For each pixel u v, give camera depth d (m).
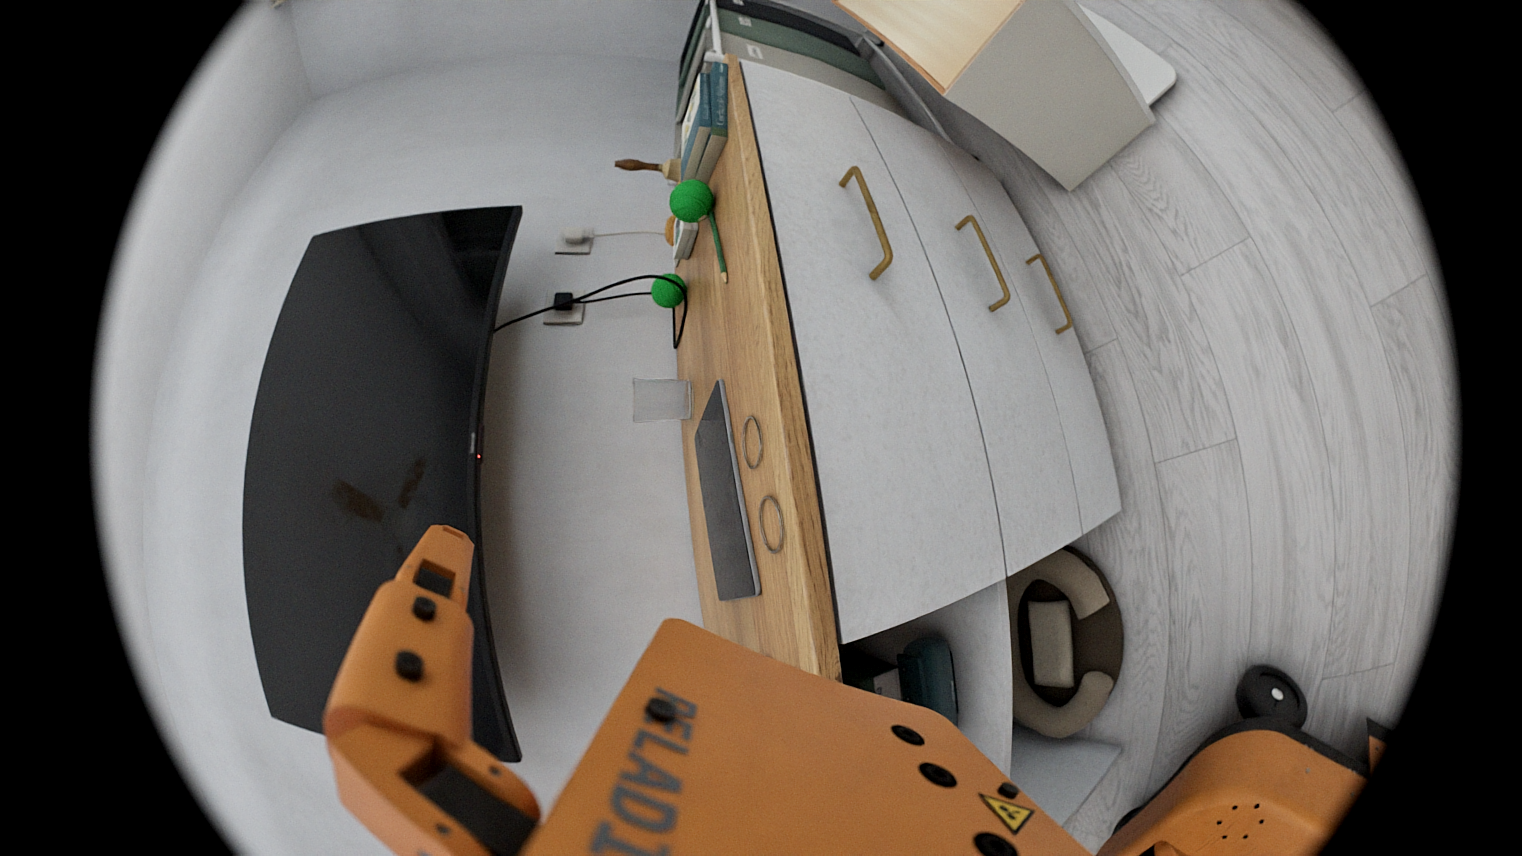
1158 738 0.383
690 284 0.634
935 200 0.539
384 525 0.361
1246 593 0.304
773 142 0.422
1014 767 0.582
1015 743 0.675
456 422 0.447
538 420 0.637
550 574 0.577
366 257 0.409
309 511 0.295
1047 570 0.670
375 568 0.337
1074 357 0.601
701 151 0.463
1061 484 0.463
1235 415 0.362
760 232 0.354
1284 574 0.233
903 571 0.319
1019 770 0.563
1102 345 0.630
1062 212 0.658
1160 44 0.241
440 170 0.639
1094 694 0.512
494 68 0.778
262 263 0.335
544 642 0.537
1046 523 0.425
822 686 0.076
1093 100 0.377
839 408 0.338
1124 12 0.263
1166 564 0.485
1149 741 0.400
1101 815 0.415
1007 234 0.631
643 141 0.914
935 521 0.347
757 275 0.342
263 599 0.199
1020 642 0.783
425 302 0.456
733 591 0.420
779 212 0.382
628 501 0.667
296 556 0.263
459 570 0.061
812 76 0.696
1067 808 0.374
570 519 0.617
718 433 0.447
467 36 0.635
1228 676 0.288
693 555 0.686
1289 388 0.249
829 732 0.055
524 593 0.548
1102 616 0.589
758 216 0.360
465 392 0.462
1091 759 0.478
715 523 0.478
